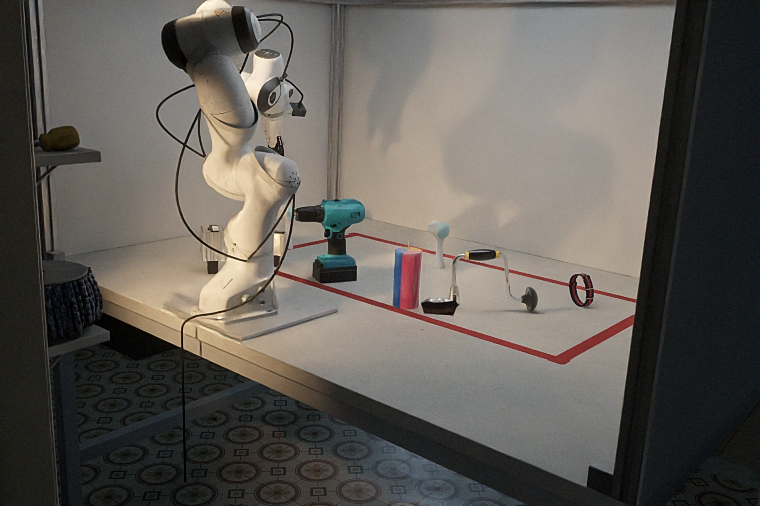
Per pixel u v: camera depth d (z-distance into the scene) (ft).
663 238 3.377
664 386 3.595
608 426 4.505
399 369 5.197
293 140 9.640
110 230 7.920
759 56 3.731
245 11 5.418
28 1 6.726
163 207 8.359
